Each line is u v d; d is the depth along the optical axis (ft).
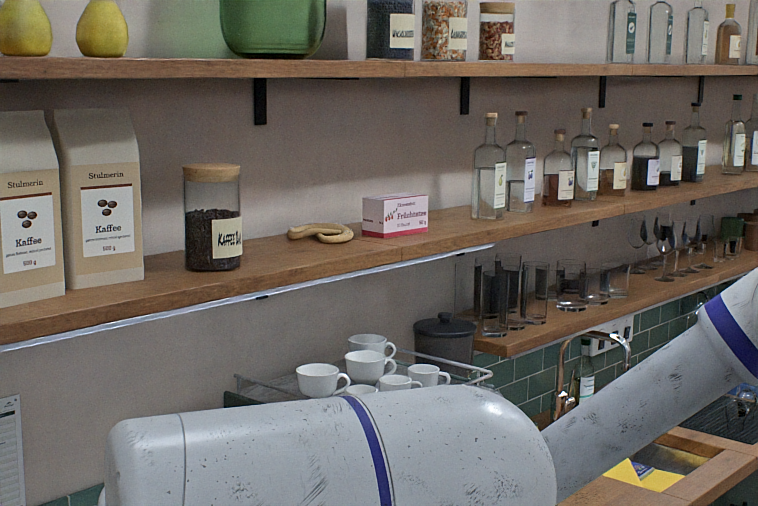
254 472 1.928
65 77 4.716
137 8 6.028
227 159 6.696
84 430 6.149
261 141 6.896
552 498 2.172
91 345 6.105
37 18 4.940
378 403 2.134
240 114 6.727
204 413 2.059
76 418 6.095
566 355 10.302
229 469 1.919
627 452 4.712
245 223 6.888
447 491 2.027
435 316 8.621
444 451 2.057
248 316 7.023
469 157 8.677
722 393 4.564
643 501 8.072
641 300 9.412
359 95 7.556
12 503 5.841
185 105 6.384
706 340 4.494
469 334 7.444
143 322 6.367
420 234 7.197
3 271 4.921
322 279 6.188
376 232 7.043
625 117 10.610
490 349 7.927
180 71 5.195
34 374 5.844
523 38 9.037
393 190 7.991
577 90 9.832
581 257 10.320
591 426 4.709
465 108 8.505
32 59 4.581
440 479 2.029
